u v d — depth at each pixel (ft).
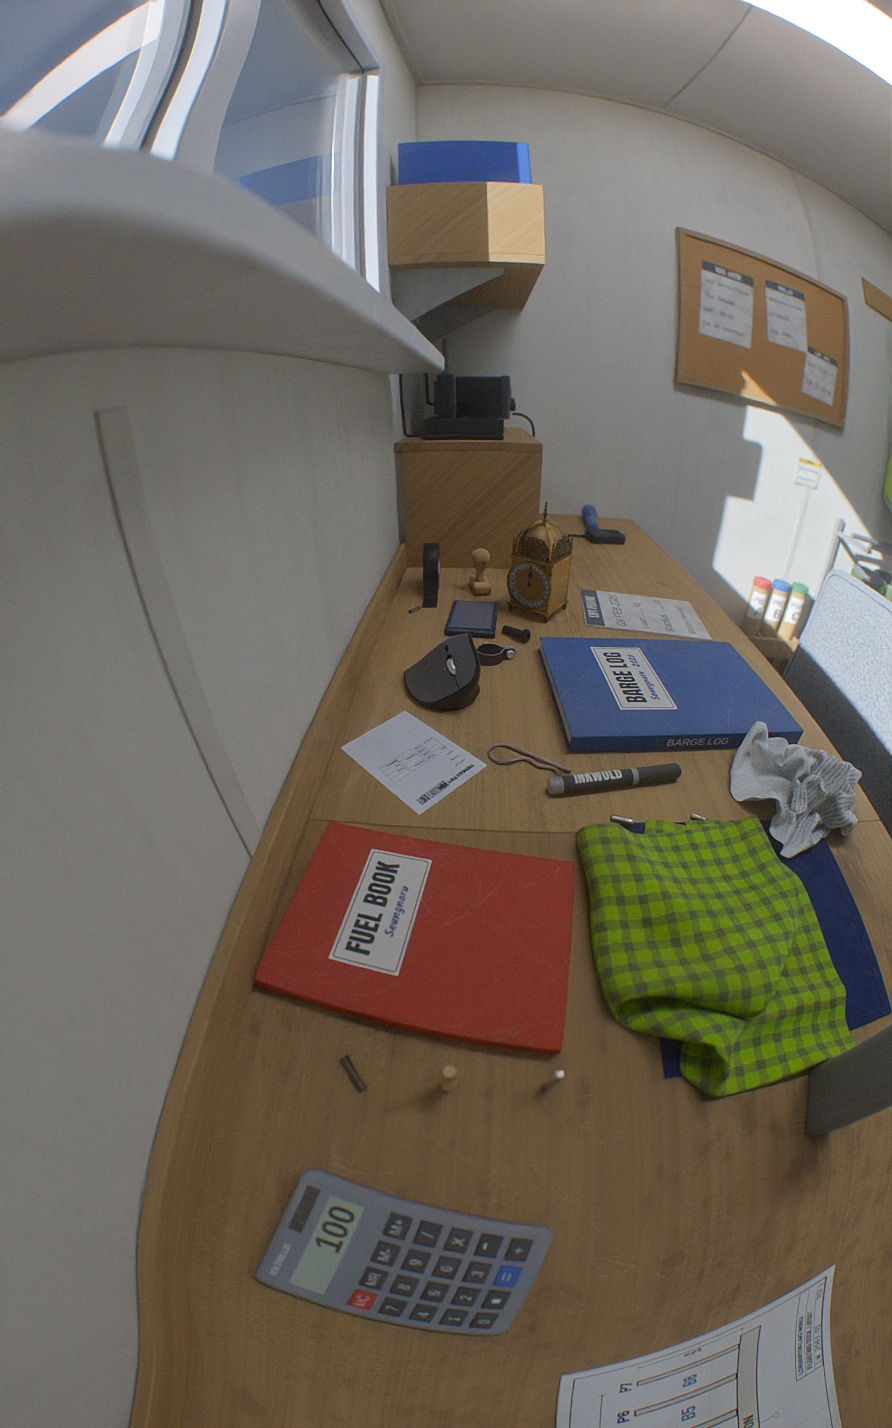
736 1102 0.646
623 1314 0.240
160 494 0.647
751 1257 0.264
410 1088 0.762
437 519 2.791
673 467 3.794
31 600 0.422
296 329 0.665
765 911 0.951
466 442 2.482
